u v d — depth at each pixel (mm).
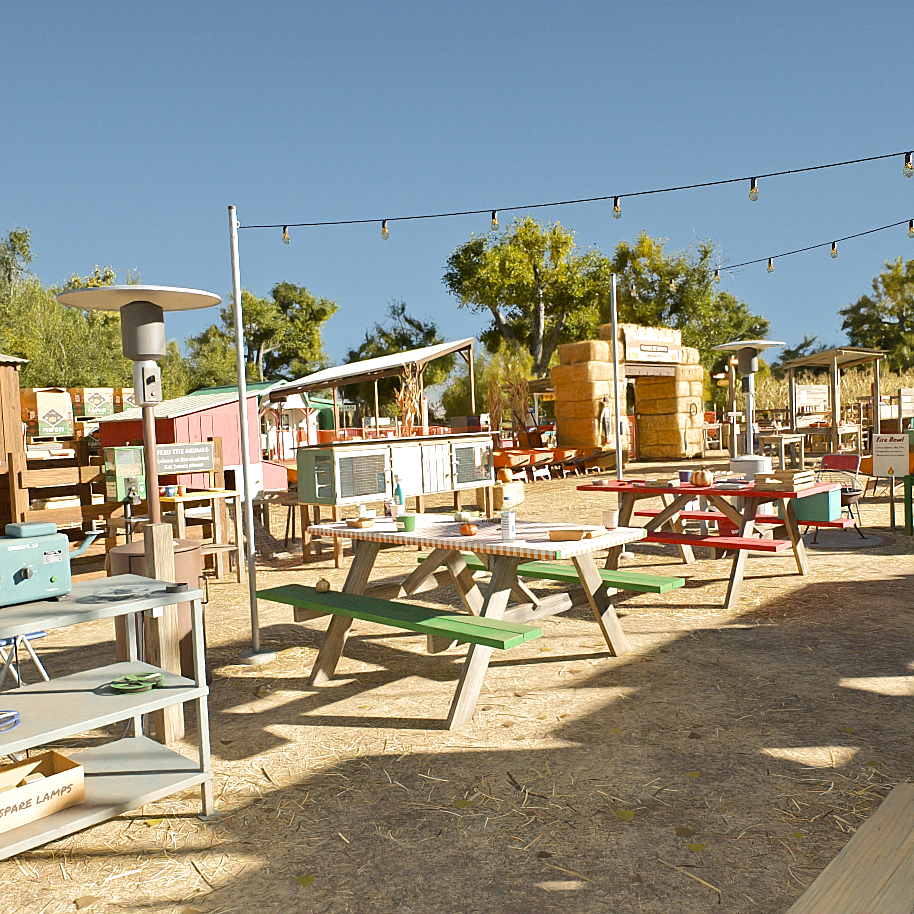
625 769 3132
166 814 2925
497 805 2886
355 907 2315
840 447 18159
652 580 4398
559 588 6439
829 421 19156
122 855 2654
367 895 2371
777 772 3052
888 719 3513
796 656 4445
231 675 4537
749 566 6996
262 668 4634
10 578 2671
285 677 4460
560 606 4317
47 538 2756
